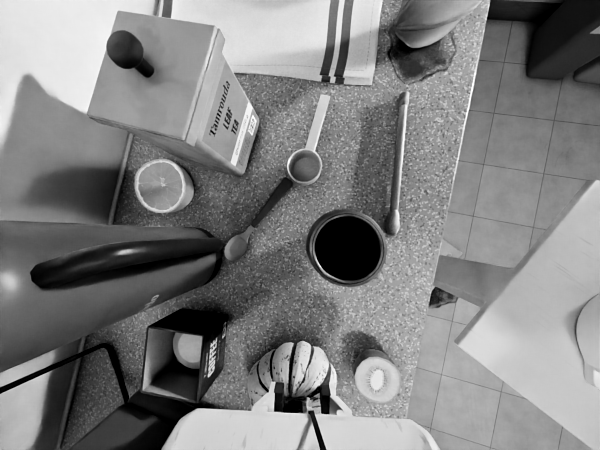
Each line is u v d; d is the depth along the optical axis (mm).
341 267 252
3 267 98
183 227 288
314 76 292
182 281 218
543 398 295
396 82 279
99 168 295
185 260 219
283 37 300
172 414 268
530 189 1049
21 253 105
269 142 298
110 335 317
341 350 272
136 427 242
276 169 295
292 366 221
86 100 264
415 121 273
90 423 315
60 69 235
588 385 289
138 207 321
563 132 1041
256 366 246
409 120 274
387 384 230
